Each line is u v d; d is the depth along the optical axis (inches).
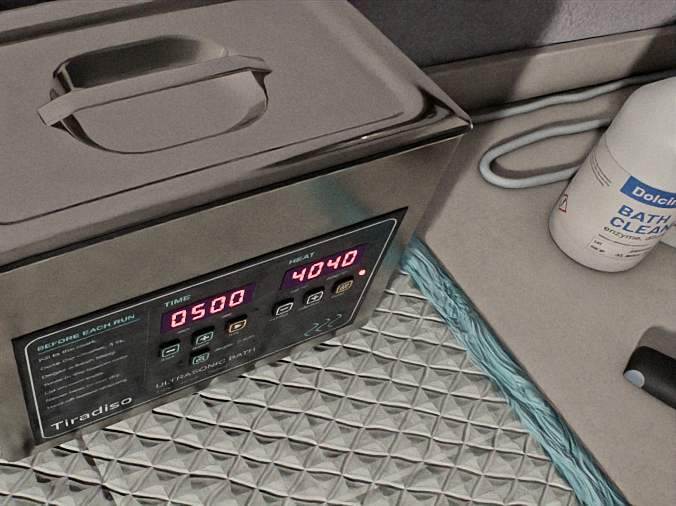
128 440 21.28
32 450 19.79
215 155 15.99
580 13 31.24
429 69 29.29
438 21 27.71
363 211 18.50
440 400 23.92
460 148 30.95
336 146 16.40
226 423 22.16
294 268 18.95
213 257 16.76
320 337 23.43
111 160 15.40
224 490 20.96
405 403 23.64
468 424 23.60
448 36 28.68
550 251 28.57
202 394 22.56
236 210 15.77
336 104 17.59
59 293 14.92
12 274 13.70
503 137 31.84
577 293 27.62
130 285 15.98
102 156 15.42
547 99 33.35
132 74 17.86
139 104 17.44
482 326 25.89
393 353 24.62
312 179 16.04
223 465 21.39
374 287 22.45
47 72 16.55
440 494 22.06
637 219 25.95
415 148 17.09
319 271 19.72
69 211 14.14
